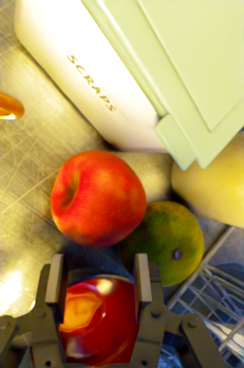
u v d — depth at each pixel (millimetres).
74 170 171
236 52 107
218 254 325
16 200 203
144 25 90
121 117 151
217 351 126
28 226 217
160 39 94
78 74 137
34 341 126
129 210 174
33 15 114
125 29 88
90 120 187
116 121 160
